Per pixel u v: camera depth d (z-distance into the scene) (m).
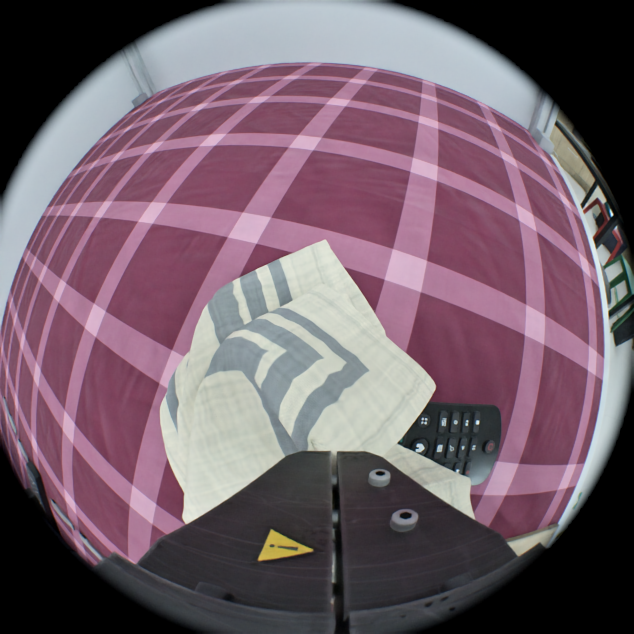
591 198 0.910
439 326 0.155
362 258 0.174
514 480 0.113
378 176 0.198
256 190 0.204
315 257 0.167
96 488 0.135
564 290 0.150
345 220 0.185
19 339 0.204
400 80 0.286
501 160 0.204
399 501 0.052
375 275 0.170
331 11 0.162
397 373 0.125
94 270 0.204
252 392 0.121
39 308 0.209
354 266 0.173
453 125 0.227
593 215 0.984
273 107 0.258
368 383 0.113
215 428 0.114
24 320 0.212
